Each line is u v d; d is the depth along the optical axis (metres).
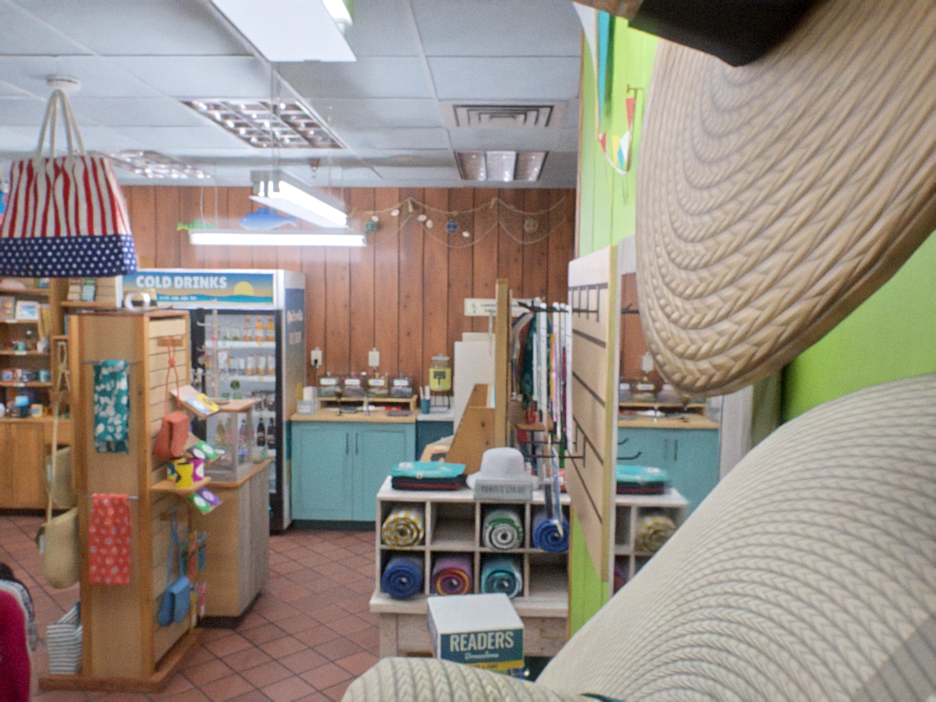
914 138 0.089
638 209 0.286
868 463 0.229
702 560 0.278
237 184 6.276
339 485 5.914
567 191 6.243
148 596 3.507
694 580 0.273
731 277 0.145
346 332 6.397
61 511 6.233
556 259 6.286
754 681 0.209
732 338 0.139
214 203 6.360
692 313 0.171
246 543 4.273
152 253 6.410
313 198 3.100
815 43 0.140
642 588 0.352
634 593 0.364
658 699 0.253
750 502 0.274
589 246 1.302
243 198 6.348
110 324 3.426
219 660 3.845
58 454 3.491
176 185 6.361
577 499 1.262
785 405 0.418
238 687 3.584
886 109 0.099
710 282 0.159
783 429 0.314
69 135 2.888
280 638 4.101
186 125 4.093
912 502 0.200
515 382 4.324
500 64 2.938
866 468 0.228
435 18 2.454
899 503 0.204
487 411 2.992
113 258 2.879
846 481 0.230
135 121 4.009
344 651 3.958
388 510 2.874
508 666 1.321
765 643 0.213
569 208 6.252
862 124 0.106
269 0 0.866
